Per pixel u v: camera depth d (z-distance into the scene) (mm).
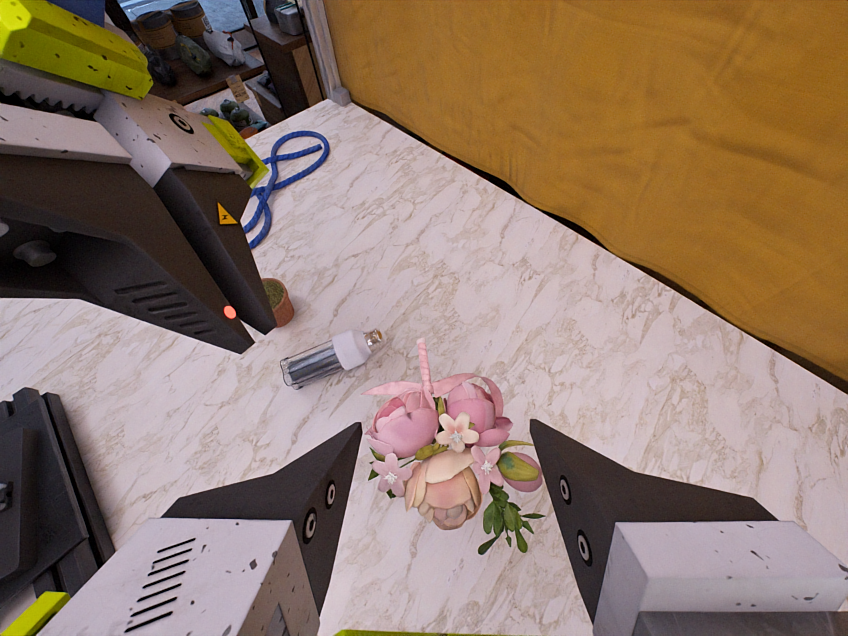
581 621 272
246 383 391
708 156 317
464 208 528
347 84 698
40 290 75
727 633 54
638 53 312
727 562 56
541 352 397
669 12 279
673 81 310
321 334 421
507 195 540
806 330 356
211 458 350
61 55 73
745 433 341
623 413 357
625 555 62
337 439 115
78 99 85
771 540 59
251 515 75
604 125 377
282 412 372
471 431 113
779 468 323
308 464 97
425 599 284
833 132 255
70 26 74
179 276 85
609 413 357
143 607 55
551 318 420
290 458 347
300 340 418
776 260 336
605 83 346
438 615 278
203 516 76
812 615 55
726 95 282
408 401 120
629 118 357
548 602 279
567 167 443
